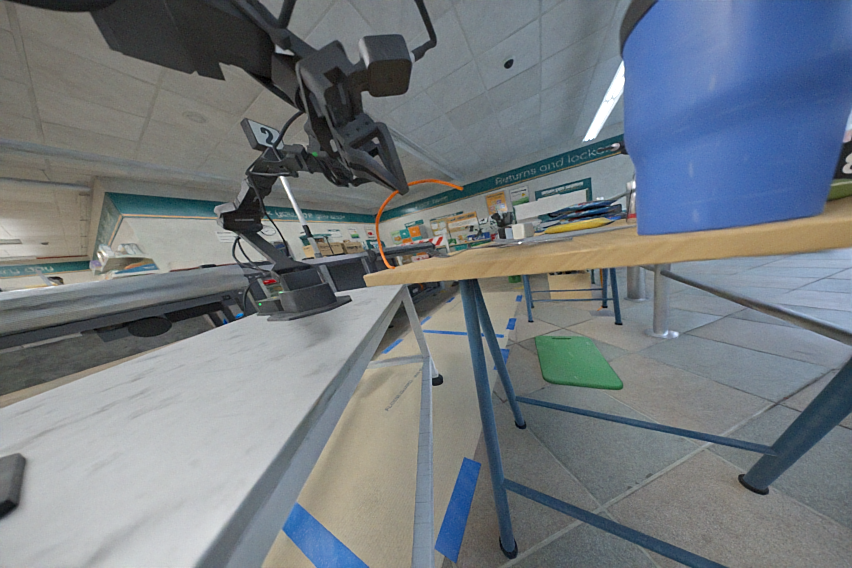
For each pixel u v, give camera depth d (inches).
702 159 4.26
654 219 5.30
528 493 14.06
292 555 17.36
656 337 38.19
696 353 32.50
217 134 100.27
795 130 3.58
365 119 7.74
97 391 10.41
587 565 14.32
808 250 3.64
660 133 4.56
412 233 267.96
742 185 4.06
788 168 3.76
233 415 6.65
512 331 50.58
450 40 74.18
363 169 9.39
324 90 5.91
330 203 243.02
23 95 67.63
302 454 5.63
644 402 25.73
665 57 4.08
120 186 122.13
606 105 118.90
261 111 91.06
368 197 245.73
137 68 65.58
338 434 28.89
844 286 44.56
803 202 3.89
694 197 4.53
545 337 43.50
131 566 3.32
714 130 4.01
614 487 18.18
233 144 109.56
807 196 3.86
